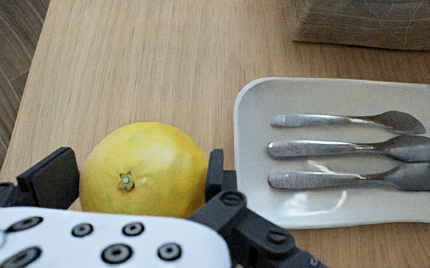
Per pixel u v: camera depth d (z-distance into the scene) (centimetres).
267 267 7.9
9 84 119.0
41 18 132.3
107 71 21.6
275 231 8.2
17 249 5.7
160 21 23.4
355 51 23.2
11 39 127.2
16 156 19.0
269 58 22.5
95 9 23.8
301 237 18.0
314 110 20.0
